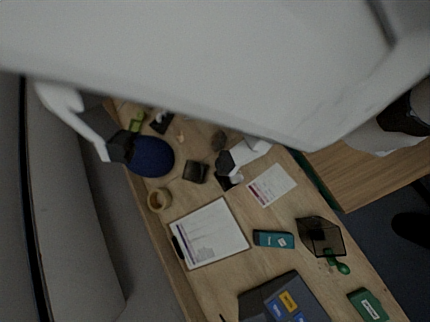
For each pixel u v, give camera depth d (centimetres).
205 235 42.4
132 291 28.4
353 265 29.4
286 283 30.9
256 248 37.4
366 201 27.7
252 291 35.0
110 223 33.6
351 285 28.9
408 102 17.4
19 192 20.4
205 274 41.2
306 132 5.8
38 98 32.1
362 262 28.8
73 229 24.7
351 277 29.2
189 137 49.1
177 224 46.1
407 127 18.5
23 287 15.5
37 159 25.4
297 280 30.6
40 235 20.0
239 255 38.6
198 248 42.6
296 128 5.5
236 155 8.7
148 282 32.9
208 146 46.1
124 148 6.1
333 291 30.0
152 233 42.0
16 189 20.3
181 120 51.1
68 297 18.7
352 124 5.6
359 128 26.2
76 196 28.6
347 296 28.6
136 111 60.2
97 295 21.9
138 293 29.2
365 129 25.1
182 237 44.9
